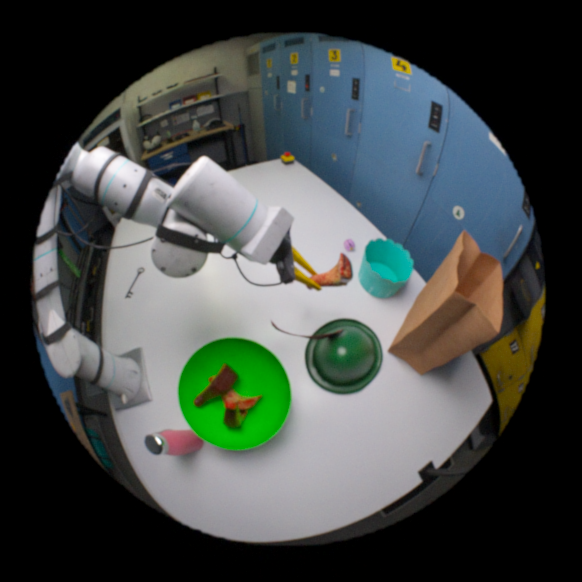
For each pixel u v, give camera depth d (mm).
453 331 379
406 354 570
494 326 285
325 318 682
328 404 534
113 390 436
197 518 267
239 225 310
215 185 264
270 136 1872
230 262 818
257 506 348
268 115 1664
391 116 642
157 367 587
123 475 646
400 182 836
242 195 299
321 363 541
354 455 442
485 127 198
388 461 415
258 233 329
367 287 710
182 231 285
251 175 1217
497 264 369
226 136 2249
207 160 256
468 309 324
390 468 399
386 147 791
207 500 342
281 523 302
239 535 231
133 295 744
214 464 428
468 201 539
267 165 1296
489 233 497
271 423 461
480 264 416
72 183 195
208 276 784
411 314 584
